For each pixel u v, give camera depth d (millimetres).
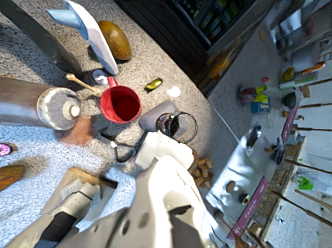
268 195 1754
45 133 185
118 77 235
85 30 96
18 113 107
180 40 1238
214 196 404
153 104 273
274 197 1657
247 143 460
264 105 440
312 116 1506
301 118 1657
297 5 510
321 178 1621
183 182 58
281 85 571
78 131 211
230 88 381
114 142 237
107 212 246
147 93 265
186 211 57
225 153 399
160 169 52
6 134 162
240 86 406
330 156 1872
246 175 491
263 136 527
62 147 200
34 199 184
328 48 958
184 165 95
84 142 218
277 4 511
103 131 233
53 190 195
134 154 257
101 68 219
